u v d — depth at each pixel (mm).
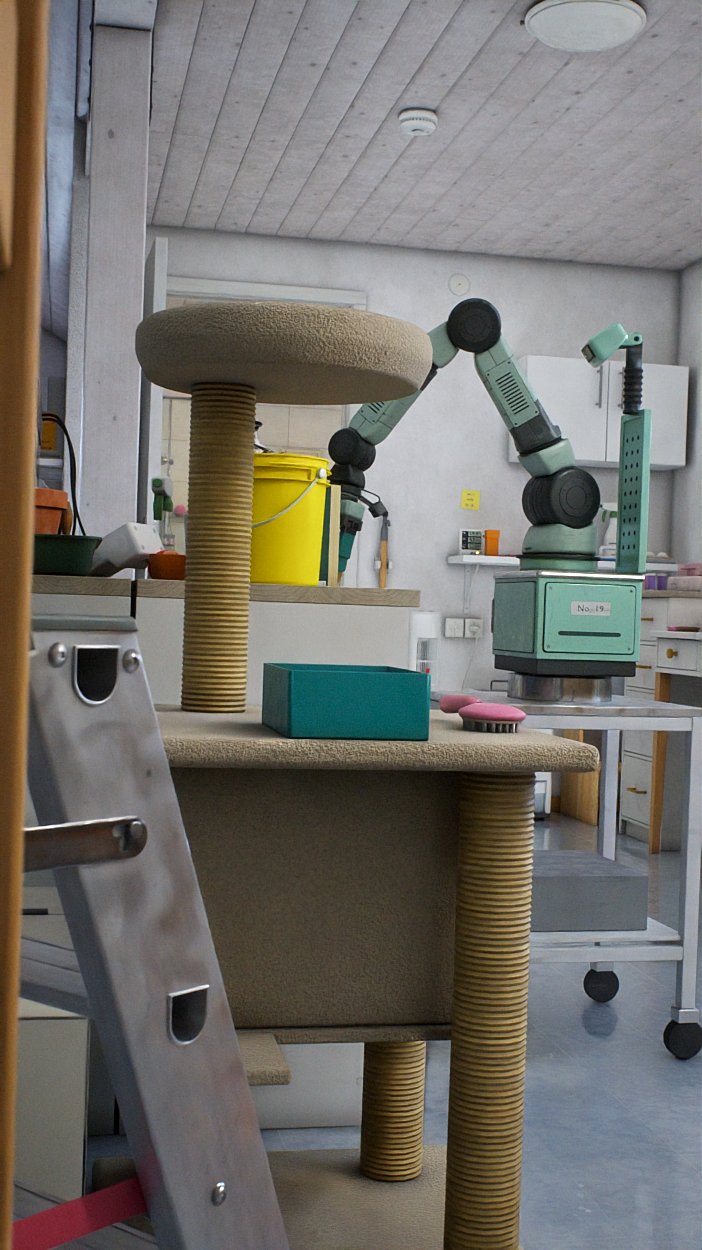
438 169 4899
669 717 2657
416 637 5725
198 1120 980
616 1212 1972
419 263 5959
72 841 881
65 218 6118
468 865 1601
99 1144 2155
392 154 4756
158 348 1746
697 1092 2492
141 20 3512
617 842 5314
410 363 1772
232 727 1634
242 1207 1017
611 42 3621
